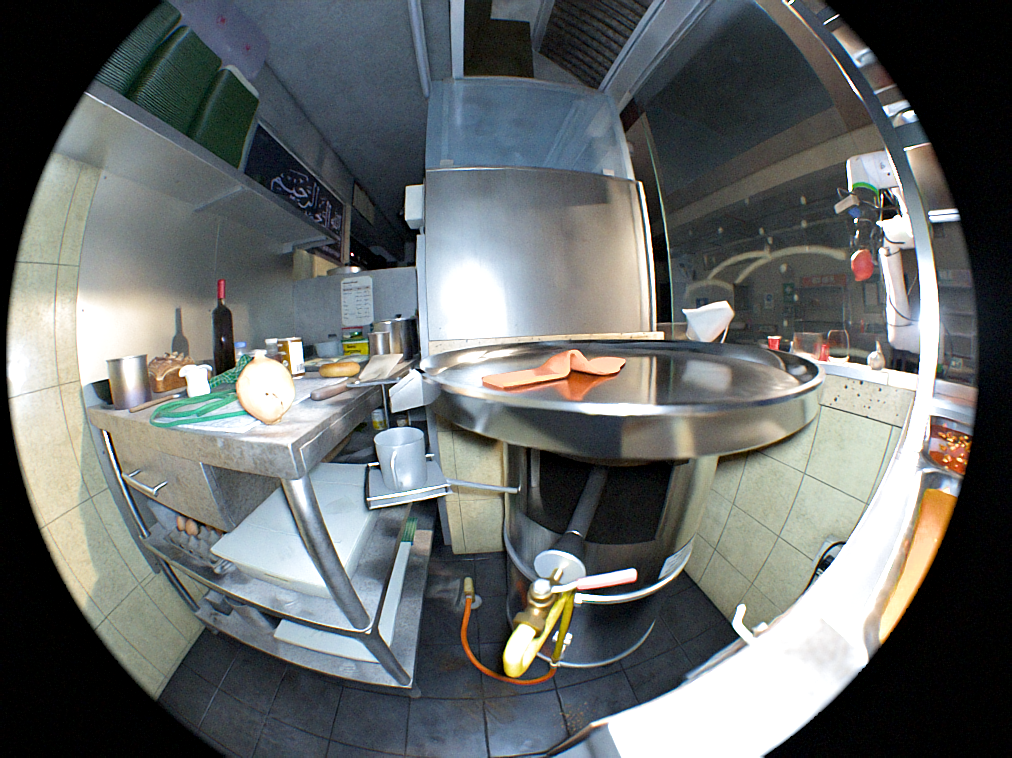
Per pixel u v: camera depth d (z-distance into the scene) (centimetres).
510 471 47.2
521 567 44.7
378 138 155.7
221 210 65.5
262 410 24.6
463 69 74.8
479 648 53.0
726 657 6.0
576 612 36.5
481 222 85.5
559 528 40.2
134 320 35.8
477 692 37.0
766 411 14.3
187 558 26.9
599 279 91.0
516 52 74.3
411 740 18.9
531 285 89.2
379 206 276.6
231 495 26.5
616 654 37.1
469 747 18.7
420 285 91.4
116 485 21.1
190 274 59.0
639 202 89.3
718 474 65.1
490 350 77.7
